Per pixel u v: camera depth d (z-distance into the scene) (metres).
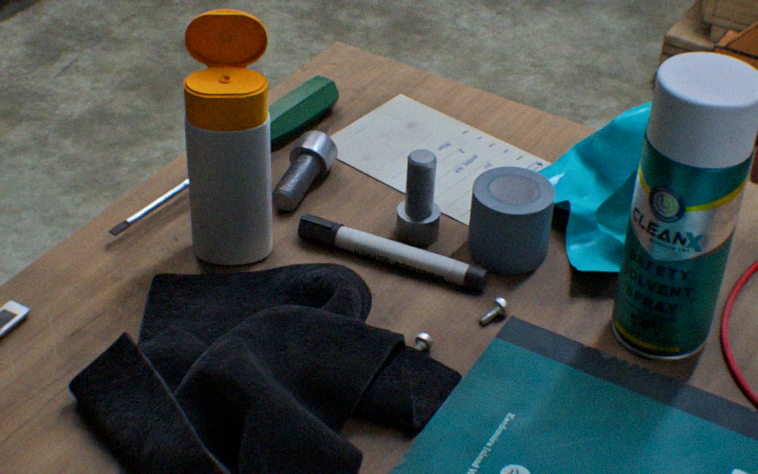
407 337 0.823
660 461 0.721
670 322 0.792
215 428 0.727
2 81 2.777
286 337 0.760
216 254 0.866
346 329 0.762
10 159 2.545
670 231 0.754
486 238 0.867
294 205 0.916
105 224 0.906
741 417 0.751
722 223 0.752
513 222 0.851
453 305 0.849
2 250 2.318
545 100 2.790
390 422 0.763
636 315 0.801
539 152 0.997
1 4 3.052
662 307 0.786
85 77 2.802
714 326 0.841
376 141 1.000
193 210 0.854
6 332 0.809
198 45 0.821
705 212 0.742
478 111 1.041
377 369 0.752
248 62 0.822
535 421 0.742
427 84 1.072
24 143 2.592
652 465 0.719
